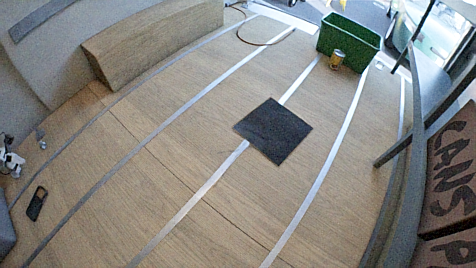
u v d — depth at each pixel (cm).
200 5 99.4
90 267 46.8
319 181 65.9
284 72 98.7
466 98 53.7
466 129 24.5
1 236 37.2
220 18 119.7
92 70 93.6
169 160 70.2
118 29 82.2
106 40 76.5
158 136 75.9
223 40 115.3
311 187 64.9
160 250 52.8
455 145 27.5
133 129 77.6
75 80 87.6
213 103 85.6
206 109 83.6
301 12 280.8
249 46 111.9
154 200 61.8
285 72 98.8
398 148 55.0
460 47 57.2
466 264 11.1
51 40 64.0
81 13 69.1
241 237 56.0
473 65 21.2
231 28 124.7
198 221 58.6
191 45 112.0
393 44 222.4
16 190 57.6
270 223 58.3
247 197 63.2
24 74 59.7
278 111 83.1
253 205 61.7
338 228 56.2
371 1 426.8
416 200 30.2
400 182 64.0
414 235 28.5
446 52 134.0
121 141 74.3
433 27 143.0
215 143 74.5
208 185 65.2
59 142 73.1
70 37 71.9
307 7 299.2
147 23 83.6
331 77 98.6
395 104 90.0
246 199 62.8
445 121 48.3
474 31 42.4
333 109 85.3
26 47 54.3
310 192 63.7
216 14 114.3
